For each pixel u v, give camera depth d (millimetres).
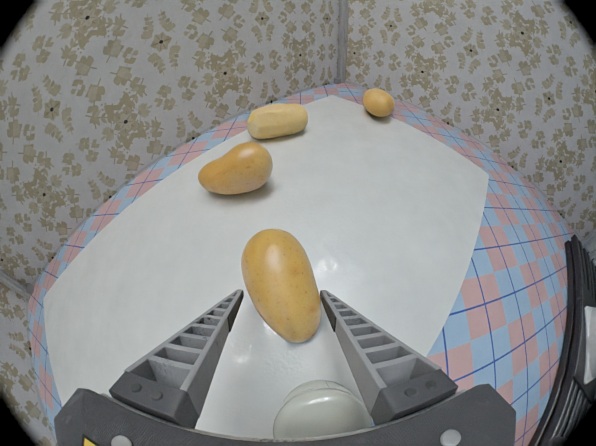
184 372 55
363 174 276
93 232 237
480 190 257
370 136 339
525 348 105
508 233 205
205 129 375
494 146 325
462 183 266
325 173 279
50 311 138
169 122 305
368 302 175
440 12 204
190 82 284
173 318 167
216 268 201
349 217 233
